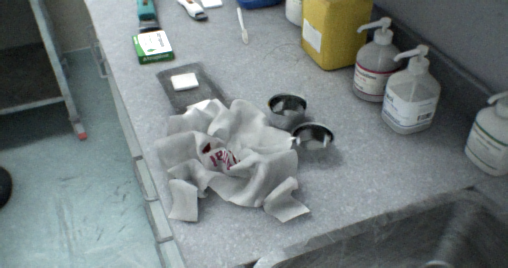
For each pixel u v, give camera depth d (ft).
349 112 3.223
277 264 2.400
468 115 3.133
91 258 5.881
